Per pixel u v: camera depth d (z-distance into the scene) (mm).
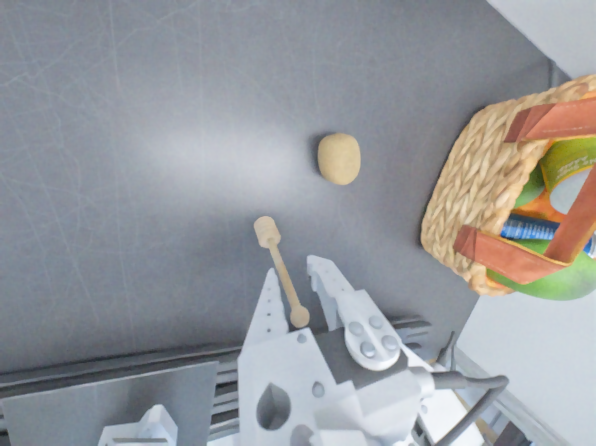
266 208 232
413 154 281
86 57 148
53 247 176
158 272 213
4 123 144
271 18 178
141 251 201
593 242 254
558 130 201
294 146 221
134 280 207
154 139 176
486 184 250
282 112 205
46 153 156
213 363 230
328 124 226
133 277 206
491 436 892
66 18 139
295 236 257
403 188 295
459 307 473
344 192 262
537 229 276
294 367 83
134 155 175
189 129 183
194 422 248
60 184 164
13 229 163
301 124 216
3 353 187
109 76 155
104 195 177
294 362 85
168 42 160
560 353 377
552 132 203
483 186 257
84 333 206
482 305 486
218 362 233
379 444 72
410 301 394
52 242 174
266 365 84
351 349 86
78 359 212
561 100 211
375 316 96
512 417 404
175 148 184
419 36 231
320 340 97
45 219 168
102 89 156
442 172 305
